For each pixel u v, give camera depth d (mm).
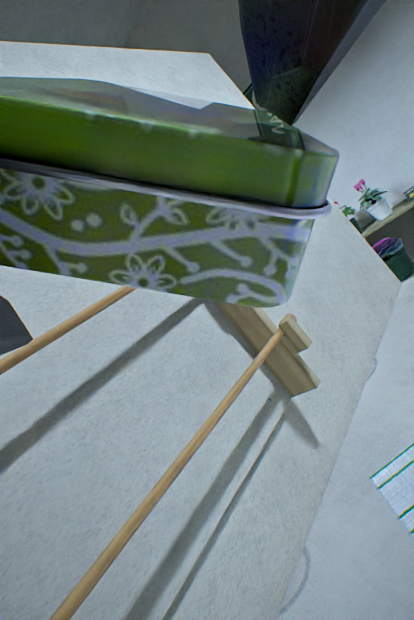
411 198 2009
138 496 418
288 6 60
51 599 336
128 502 410
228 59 2485
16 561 335
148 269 60
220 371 570
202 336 585
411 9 1908
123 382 475
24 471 372
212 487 472
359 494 523
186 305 598
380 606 375
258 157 51
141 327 531
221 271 60
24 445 382
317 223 1030
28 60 698
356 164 2312
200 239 58
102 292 524
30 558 342
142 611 369
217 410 452
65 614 284
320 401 680
